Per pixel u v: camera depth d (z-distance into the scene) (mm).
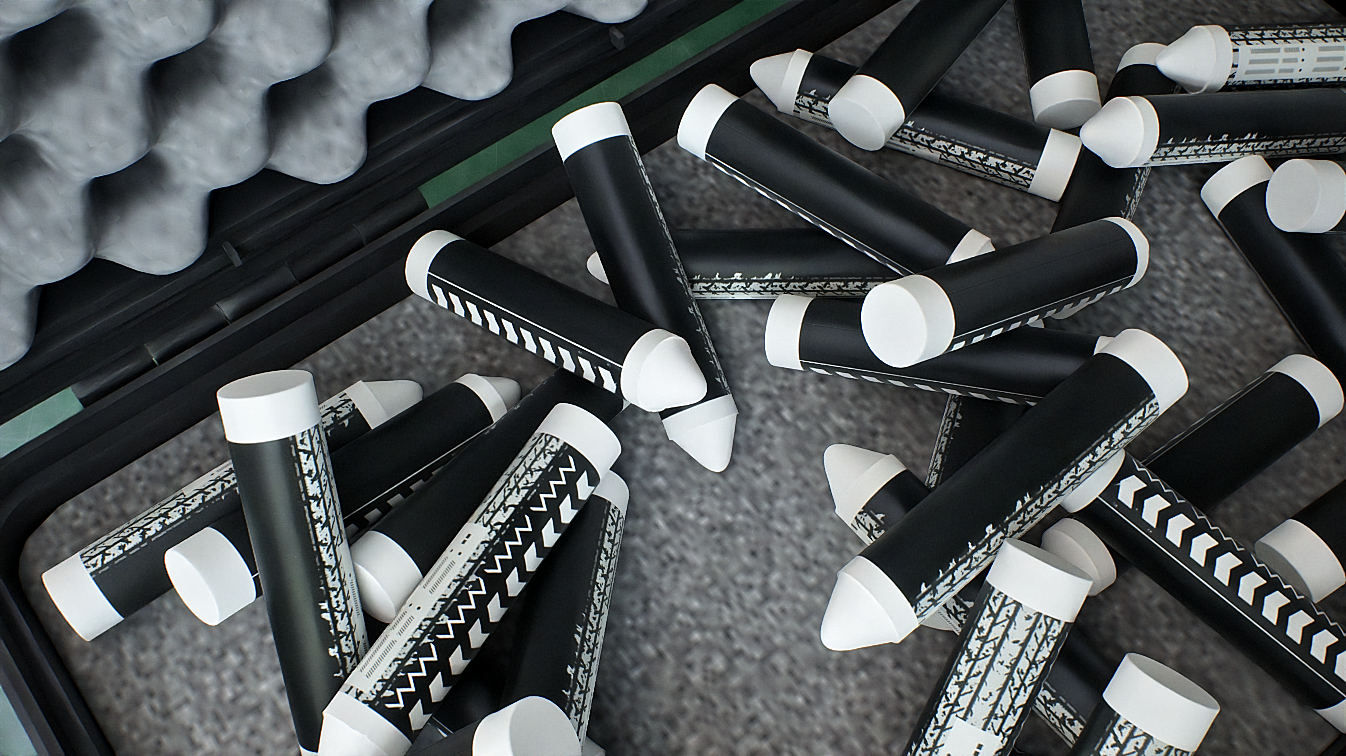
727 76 443
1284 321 411
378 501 344
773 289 399
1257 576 333
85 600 341
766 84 439
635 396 344
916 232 374
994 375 355
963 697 300
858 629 302
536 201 421
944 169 439
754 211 429
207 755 342
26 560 367
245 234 383
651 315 372
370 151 395
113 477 380
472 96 397
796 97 433
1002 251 350
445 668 311
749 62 446
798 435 390
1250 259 411
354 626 318
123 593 345
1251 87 425
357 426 366
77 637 357
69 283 369
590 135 376
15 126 306
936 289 326
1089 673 311
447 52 391
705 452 373
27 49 310
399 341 404
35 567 366
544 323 361
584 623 325
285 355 394
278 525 302
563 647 318
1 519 361
